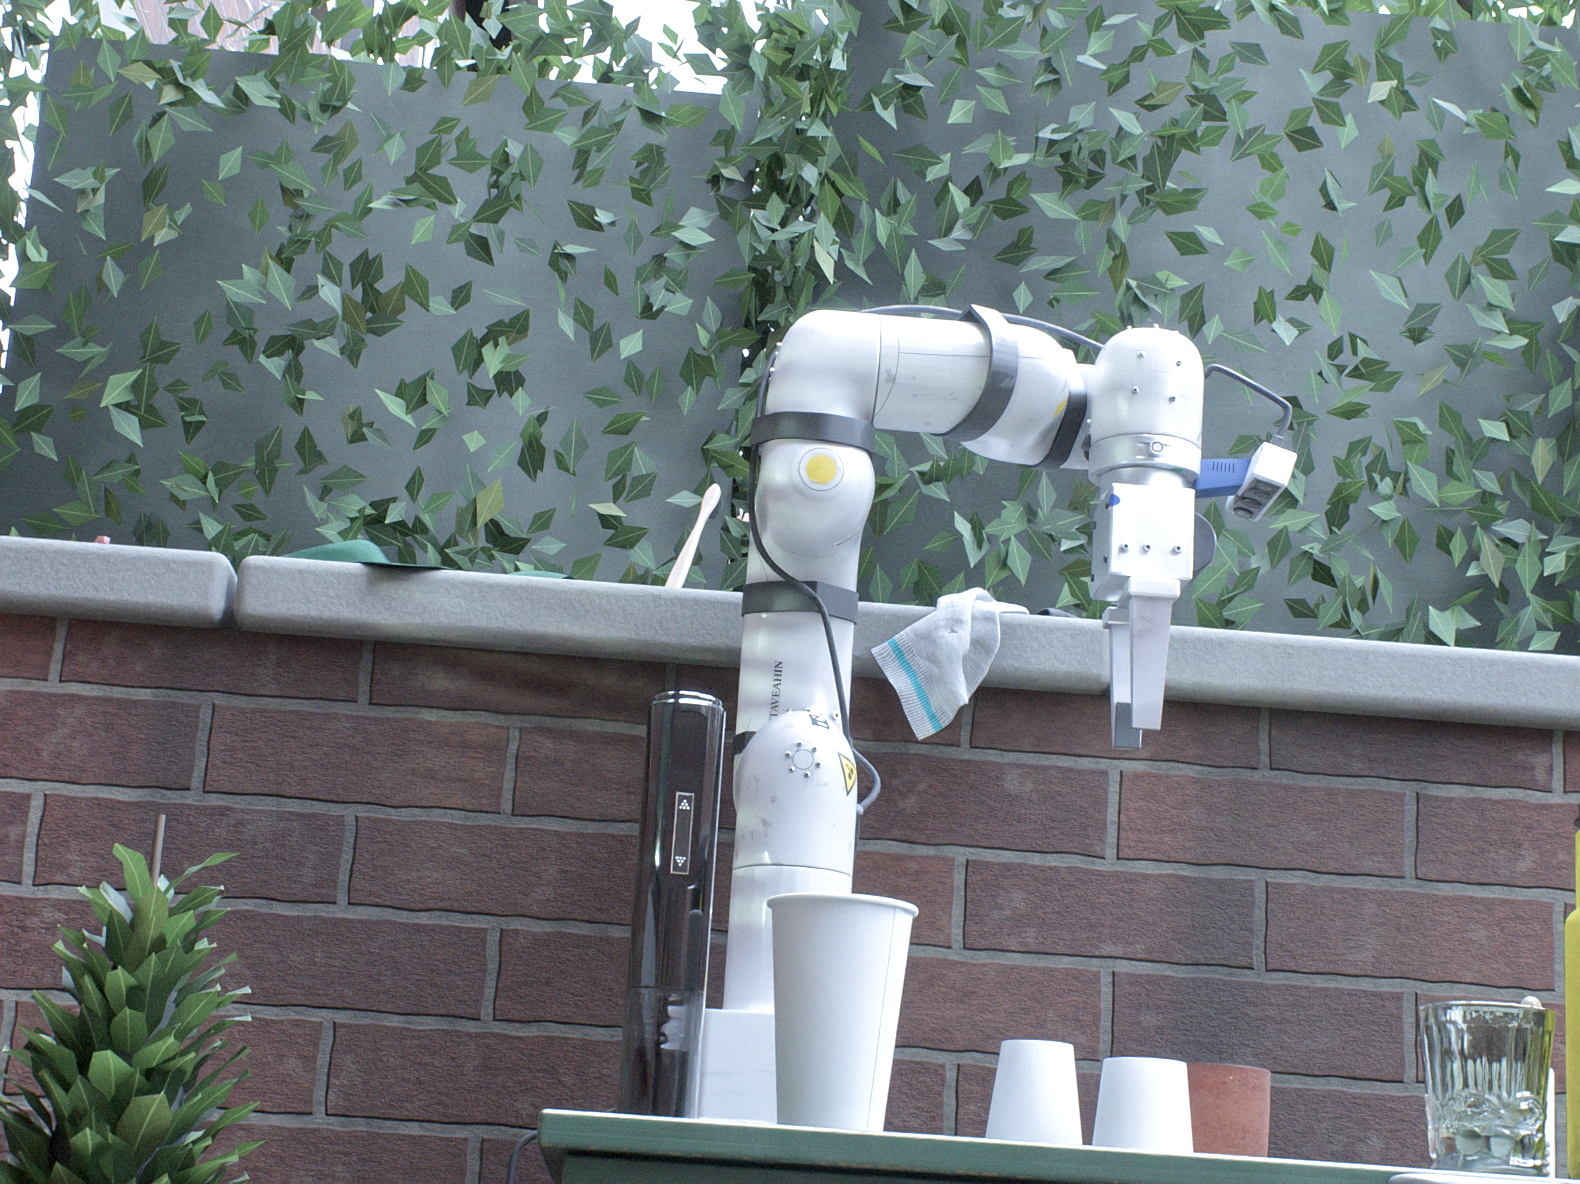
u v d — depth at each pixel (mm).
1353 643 2118
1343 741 2122
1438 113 2683
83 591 2060
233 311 2472
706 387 2533
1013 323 1980
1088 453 1971
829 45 2640
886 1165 1508
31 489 2466
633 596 2087
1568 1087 1688
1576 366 2599
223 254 2533
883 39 2697
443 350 2524
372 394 2509
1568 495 2627
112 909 1752
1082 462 2012
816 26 2588
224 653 2081
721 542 2454
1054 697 2116
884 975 1624
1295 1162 1524
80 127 2554
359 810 2058
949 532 2576
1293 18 2655
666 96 2602
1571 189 2639
